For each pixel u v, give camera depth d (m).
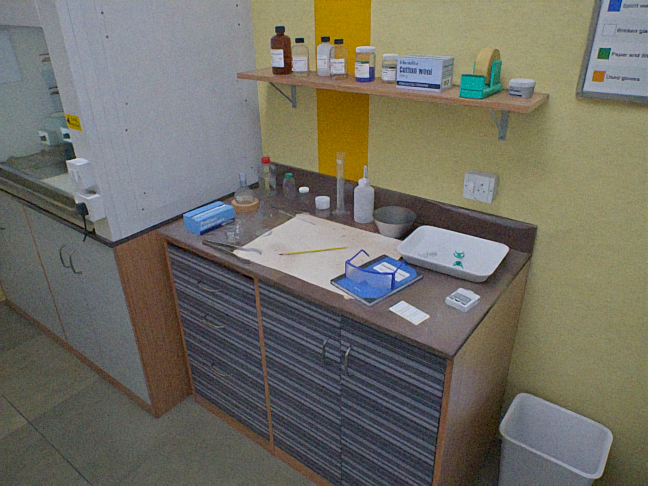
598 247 1.530
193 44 1.833
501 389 1.878
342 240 1.762
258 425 1.993
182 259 1.866
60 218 1.984
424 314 1.355
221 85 1.989
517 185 1.612
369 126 1.877
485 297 1.426
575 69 1.386
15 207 2.280
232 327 1.830
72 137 1.675
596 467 1.618
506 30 1.457
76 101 1.566
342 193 2.060
